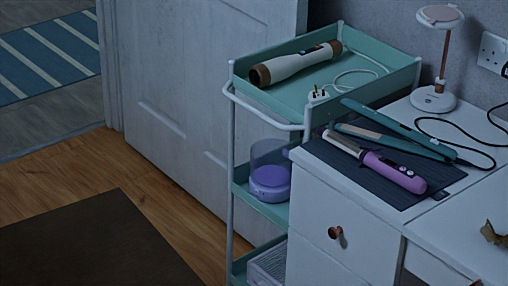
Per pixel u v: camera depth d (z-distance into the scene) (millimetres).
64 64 3788
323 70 2166
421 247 1675
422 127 1965
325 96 1994
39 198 2966
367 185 1762
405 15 2153
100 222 2154
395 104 2050
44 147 3232
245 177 2296
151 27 2822
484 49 1988
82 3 4347
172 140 2963
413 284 1805
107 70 3218
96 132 3330
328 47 2170
